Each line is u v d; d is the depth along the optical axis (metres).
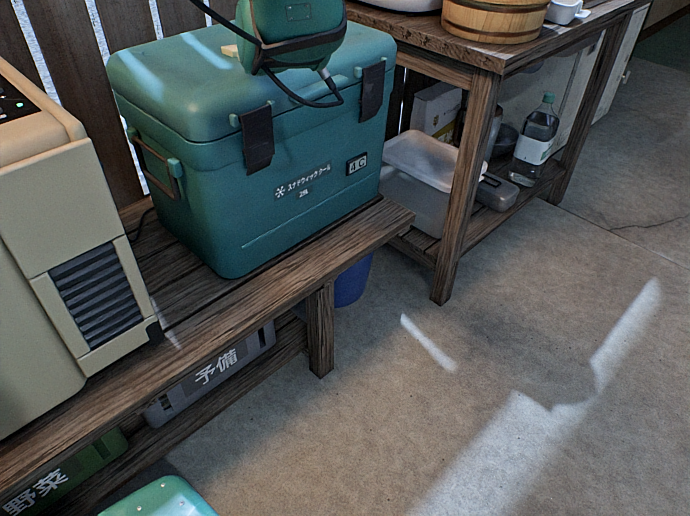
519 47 0.966
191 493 0.688
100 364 0.762
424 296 1.487
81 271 0.660
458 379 1.271
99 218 0.636
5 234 0.558
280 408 1.202
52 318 0.659
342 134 0.955
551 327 1.404
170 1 1.025
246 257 0.941
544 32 1.040
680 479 1.079
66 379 0.727
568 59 1.697
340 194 1.053
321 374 1.250
